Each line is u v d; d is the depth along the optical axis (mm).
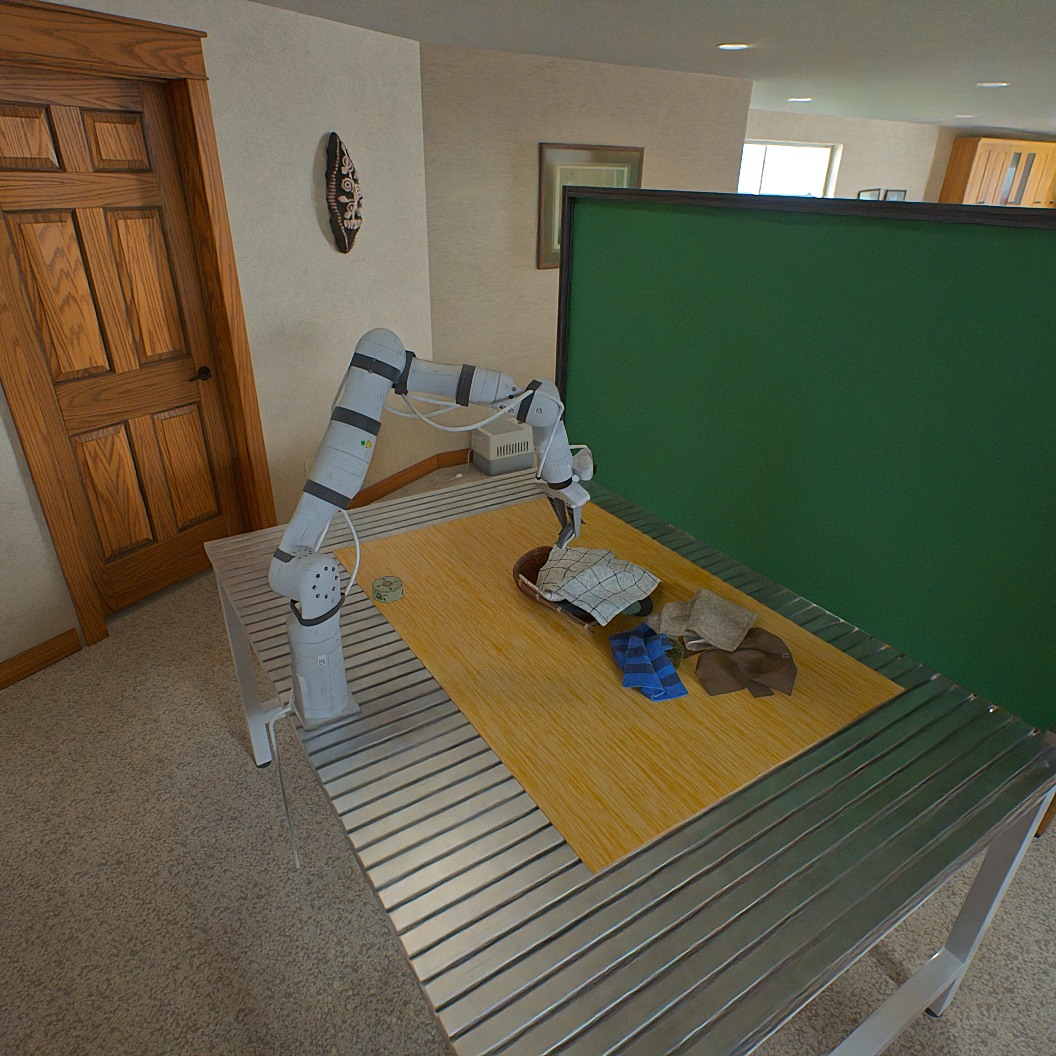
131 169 2673
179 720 2502
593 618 1611
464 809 1163
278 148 3054
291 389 3446
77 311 2627
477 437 4475
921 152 8325
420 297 4083
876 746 1311
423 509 2186
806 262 1545
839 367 1537
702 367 1871
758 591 1807
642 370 2070
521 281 4430
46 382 2597
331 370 3637
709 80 4574
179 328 2993
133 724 2480
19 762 2313
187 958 1754
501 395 1327
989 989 1727
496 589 1768
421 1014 1649
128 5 2423
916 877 1067
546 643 1571
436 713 1366
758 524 1835
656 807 1171
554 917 998
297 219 3228
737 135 4865
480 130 3924
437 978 920
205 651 2859
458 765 1248
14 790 2210
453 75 3735
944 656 1489
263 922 1842
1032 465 1264
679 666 1503
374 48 3357
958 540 1407
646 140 4504
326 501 1232
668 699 1411
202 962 1746
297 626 1241
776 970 949
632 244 1984
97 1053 1564
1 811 2138
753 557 1876
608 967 937
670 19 2936
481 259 4230
